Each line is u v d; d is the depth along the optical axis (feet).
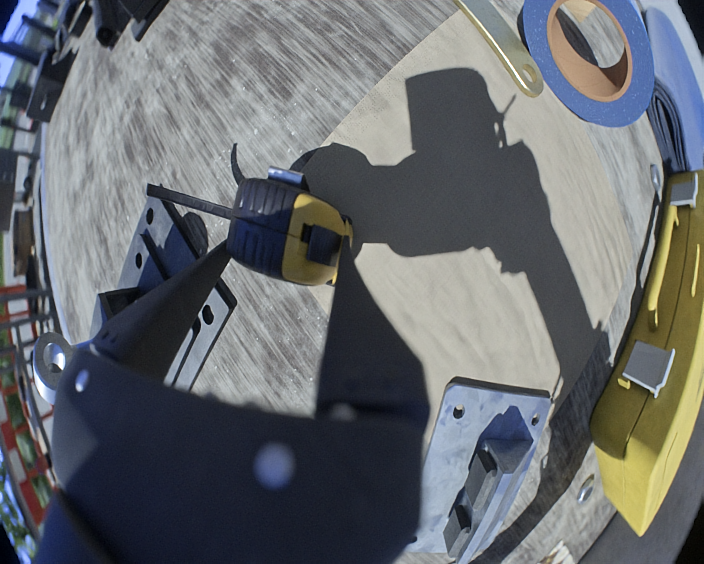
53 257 0.775
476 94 0.541
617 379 0.482
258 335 0.632
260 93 0.599
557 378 0.555
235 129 0.611
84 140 0.697
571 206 0.526
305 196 0.397
